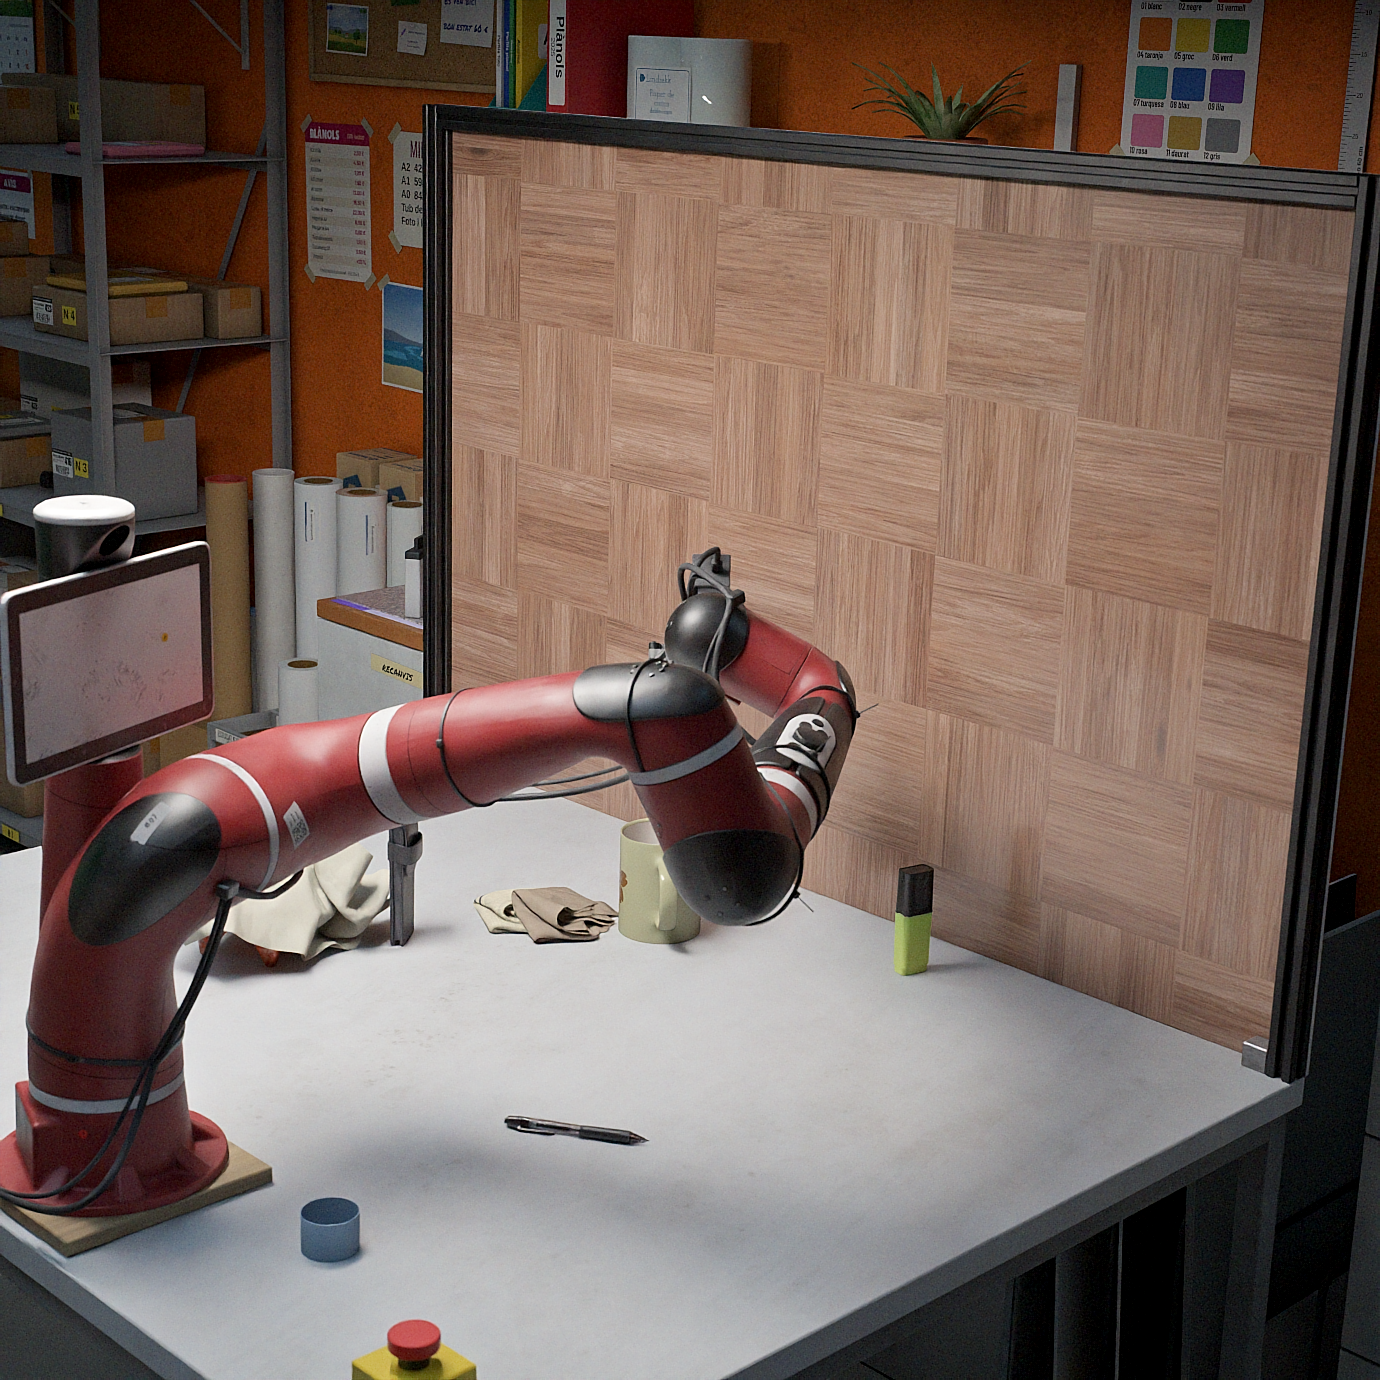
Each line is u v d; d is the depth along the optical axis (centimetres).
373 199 453.9
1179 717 248.3
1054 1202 216.9
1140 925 256.6
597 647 313.6
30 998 207.2
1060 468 253.9
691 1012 255.6
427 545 331.7
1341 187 222.1
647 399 298.5
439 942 272.6
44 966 203.5
